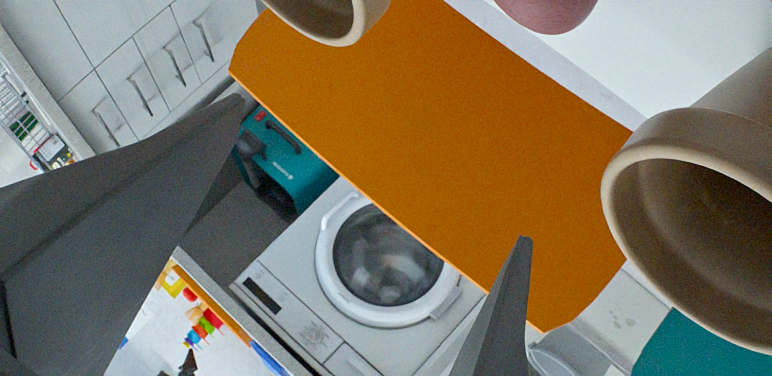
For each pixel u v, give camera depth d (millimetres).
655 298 2148
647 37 339
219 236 2887
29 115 2033
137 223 134
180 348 2709
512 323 125
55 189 117
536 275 599
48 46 1718
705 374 551
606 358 2103
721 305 293
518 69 657
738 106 236
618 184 275
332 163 662
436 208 638
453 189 639
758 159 209
